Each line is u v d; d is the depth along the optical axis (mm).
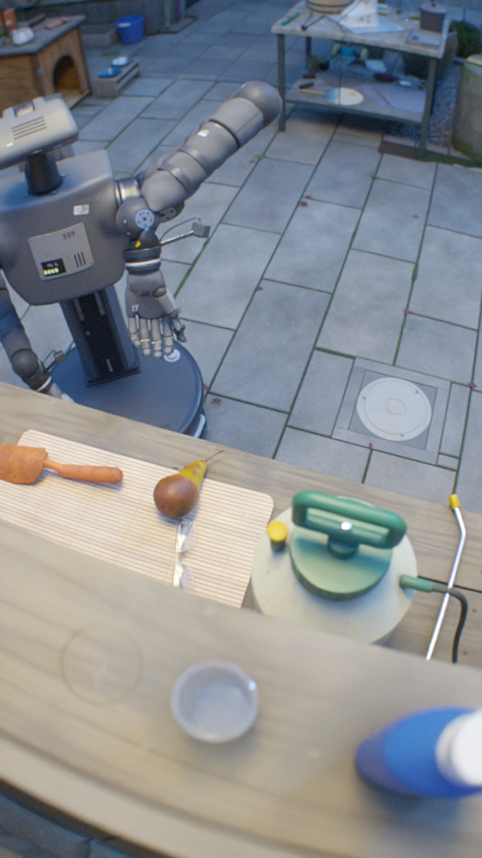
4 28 2768
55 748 353
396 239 2580
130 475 1002
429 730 243
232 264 2504
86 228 1189
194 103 3368
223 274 2471
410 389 2131
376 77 3053
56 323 2358
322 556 578
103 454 1025
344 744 355
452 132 3154
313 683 380
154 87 3544
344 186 2809
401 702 370
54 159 1201
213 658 392
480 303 2366
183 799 336
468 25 3650
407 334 2273
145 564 915
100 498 979
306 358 2216
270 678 383
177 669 388
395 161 2943
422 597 878
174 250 2569
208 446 1034
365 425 2055
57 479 1000
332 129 3133
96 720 366
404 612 620
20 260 1196
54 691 377
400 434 2033
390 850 310
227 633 402
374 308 2348
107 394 1828
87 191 1133
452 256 2520
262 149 3014
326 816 327
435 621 855
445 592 600
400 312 2335
